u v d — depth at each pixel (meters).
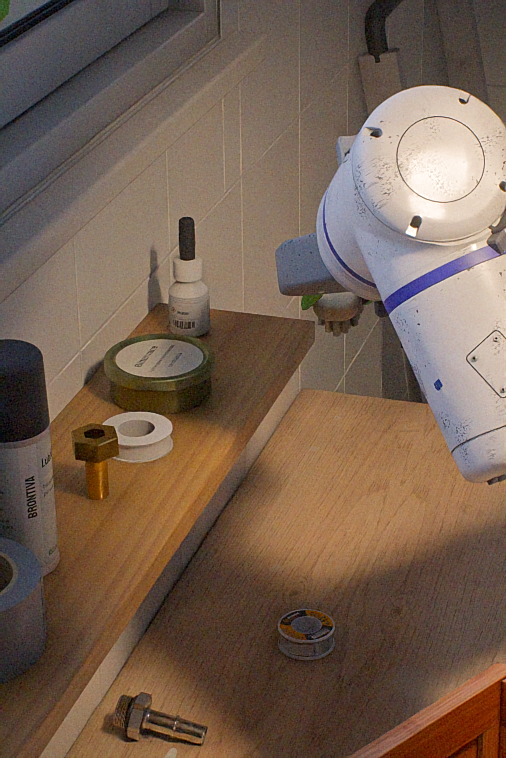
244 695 1.494
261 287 1.814
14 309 1.231
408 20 2.320
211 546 1.707
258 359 1.409
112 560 1.144
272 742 1.437
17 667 1.030
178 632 1.578
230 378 1.379
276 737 1.443
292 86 1.832
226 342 1.438
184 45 1.511
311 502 1.780
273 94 1.770
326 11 1.924
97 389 1.365
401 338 1.097
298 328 1.460
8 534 1.104
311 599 1.623
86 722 1.474
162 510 1.200
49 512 1.113
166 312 1.492
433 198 1.053
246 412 1.327
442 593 1.629
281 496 1.791
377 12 2.064
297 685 1.506
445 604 1.613
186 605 1.617
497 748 1.000
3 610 1.008
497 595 1.625
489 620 1.589
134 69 1.405
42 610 1.049
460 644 1.556
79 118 1.310
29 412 1.073
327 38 1.941
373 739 1.439
